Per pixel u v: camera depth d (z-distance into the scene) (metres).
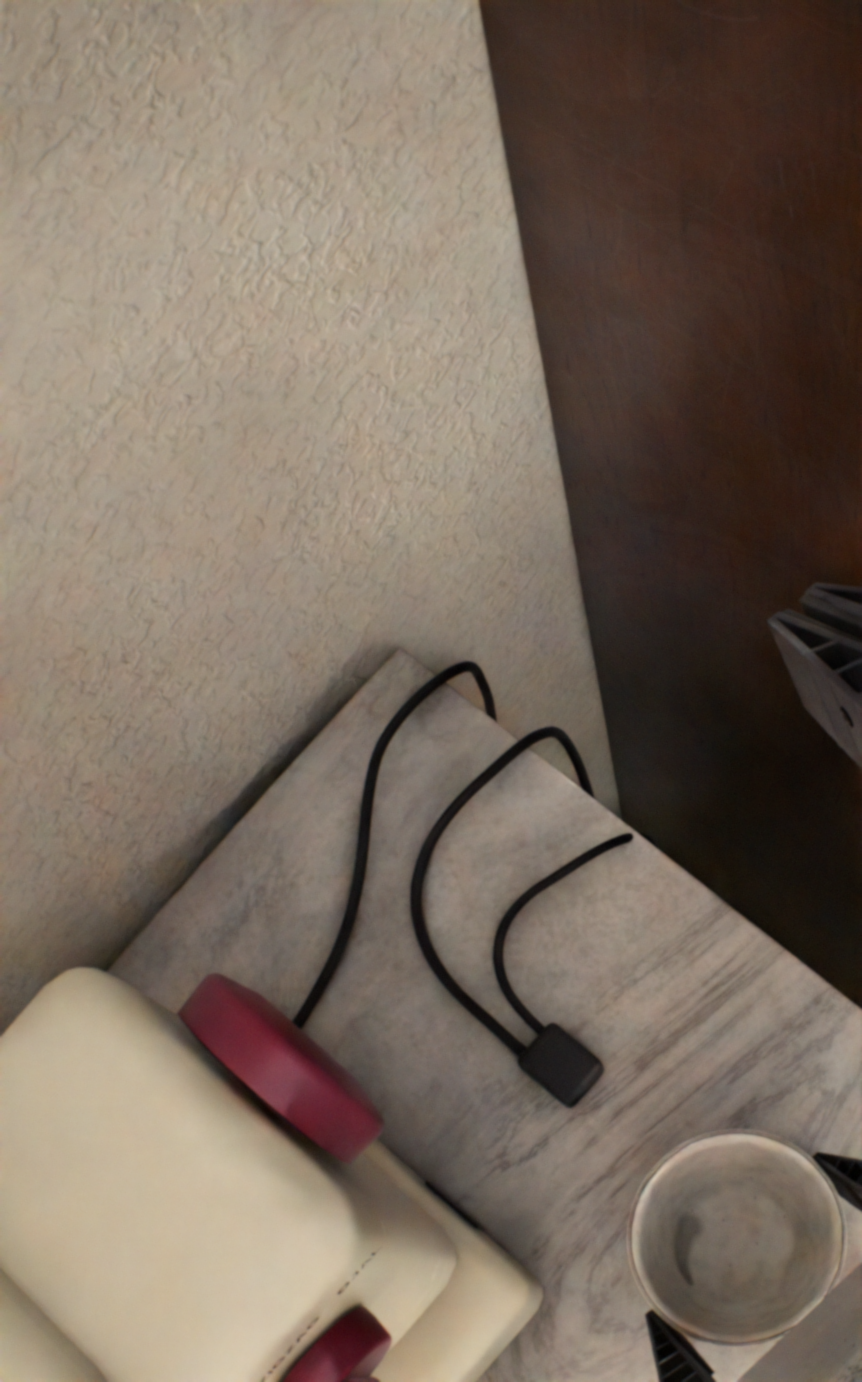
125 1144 0.416
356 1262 0.426
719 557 0.754
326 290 0.546
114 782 0.649
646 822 1.292
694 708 0.968
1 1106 0.420
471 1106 0.687
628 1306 0.659
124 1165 0.414
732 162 0.480
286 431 0.587
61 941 0.695
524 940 0.707
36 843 0.627
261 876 0.721
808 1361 0.487
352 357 0.589
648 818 1.277
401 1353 0.588
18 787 0.590
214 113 0.437
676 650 0.905
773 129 0.451
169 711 0.650
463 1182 0.678
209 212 0.467
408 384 0.635
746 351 0.576
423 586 0.769
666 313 0.593
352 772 0.734
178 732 0.667
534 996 0.700
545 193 0.577
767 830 1.070
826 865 1.039
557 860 0.717
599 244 0.583
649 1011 0.695
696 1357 0.583
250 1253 0.406
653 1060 0.689
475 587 0.819
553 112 0.524
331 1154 0.487
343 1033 0.699
